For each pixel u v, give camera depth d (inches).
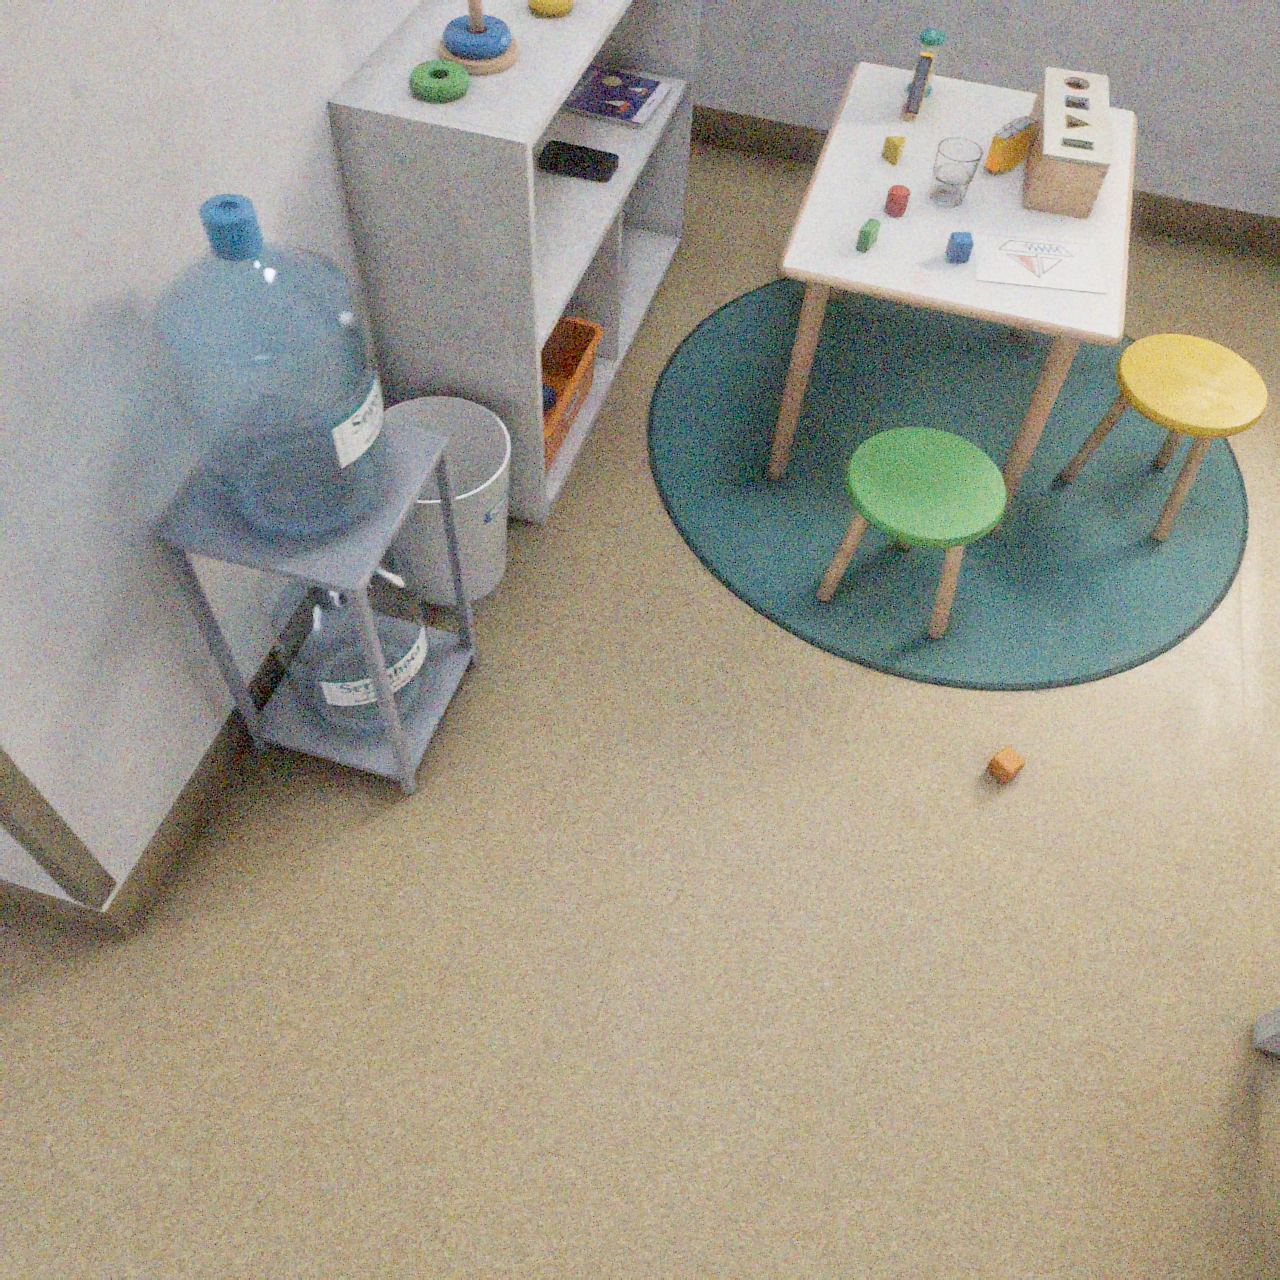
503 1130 58.23
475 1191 56.46
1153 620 80.32
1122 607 80.94
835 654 77.48
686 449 88.95
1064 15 97.62
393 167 62.67
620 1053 60.81
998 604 80.64
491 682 75.04
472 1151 57.57
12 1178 56.02
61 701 51.99
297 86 57.59
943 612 76.36
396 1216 55.65
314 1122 58.10
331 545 54.24
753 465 88.17
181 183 50.62
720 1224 56.02
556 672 75.75
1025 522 85.64
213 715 66.22
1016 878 68.00
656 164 100.11
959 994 63.54
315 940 63.90
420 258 67.20
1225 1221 57.10
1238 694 76.97
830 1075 60.57
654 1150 57.95
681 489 86.27
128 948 63.20
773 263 104.70
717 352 96.28
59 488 48.04
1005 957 64.97
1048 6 97.44
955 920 66.21
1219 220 107.22
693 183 112.22
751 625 78.85
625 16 90.66
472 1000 62.21
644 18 90.32
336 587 52.90
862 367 95.86
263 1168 56.72
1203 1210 57.36
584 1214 56.04
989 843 69.34
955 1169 58.01
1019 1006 63.27
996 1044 61.94
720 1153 57.99
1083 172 72.50
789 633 78.56
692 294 101.37
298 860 66.79
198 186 51.86
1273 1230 56.95
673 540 83.37
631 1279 54.43
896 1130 59.03
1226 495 88.27
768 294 101.46
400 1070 59.82
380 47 64.37
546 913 65.42
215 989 62.01
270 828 67.97
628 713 74.00
